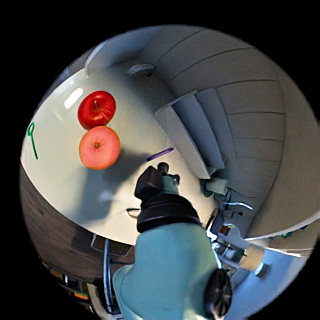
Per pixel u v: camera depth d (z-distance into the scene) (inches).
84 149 2.59
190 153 10.05
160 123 8.36
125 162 7.36
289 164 3.42
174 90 7.77
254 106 4.38
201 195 16.42
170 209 2.78
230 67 2.29
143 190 3.70
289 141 2.85
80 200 4.93
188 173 12.93
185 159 11.75
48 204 9.71
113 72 3.13
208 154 11.38
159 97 7.66
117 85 4.36
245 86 3.24
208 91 5.79
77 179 4.62
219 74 3.63
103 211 6.52
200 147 11.21
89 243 23.92
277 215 4.55
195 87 6.34
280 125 3.40
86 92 2.63
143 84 5.94
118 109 5.58
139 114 7.01
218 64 2.58
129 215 7.85
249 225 24.33
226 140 9.89
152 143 8.67
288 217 2.35
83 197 5.13
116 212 7.41
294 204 2.00
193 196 14.78
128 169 7.66
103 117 3.42
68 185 4.01
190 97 5.94
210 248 2.16
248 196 17.54
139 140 7.75
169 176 5.53
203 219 19.45
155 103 7.63
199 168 11.53
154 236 2.22
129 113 6.37
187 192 13.57
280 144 4.79
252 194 15.85
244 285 34.52
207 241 2.35
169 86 7.40
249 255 23.17
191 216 2.84
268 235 4.97
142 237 2.45
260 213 14.11
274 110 2.89
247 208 22.51
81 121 2.60
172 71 5.15
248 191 16.18
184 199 3.52
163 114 7.04
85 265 18.32
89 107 2.43
